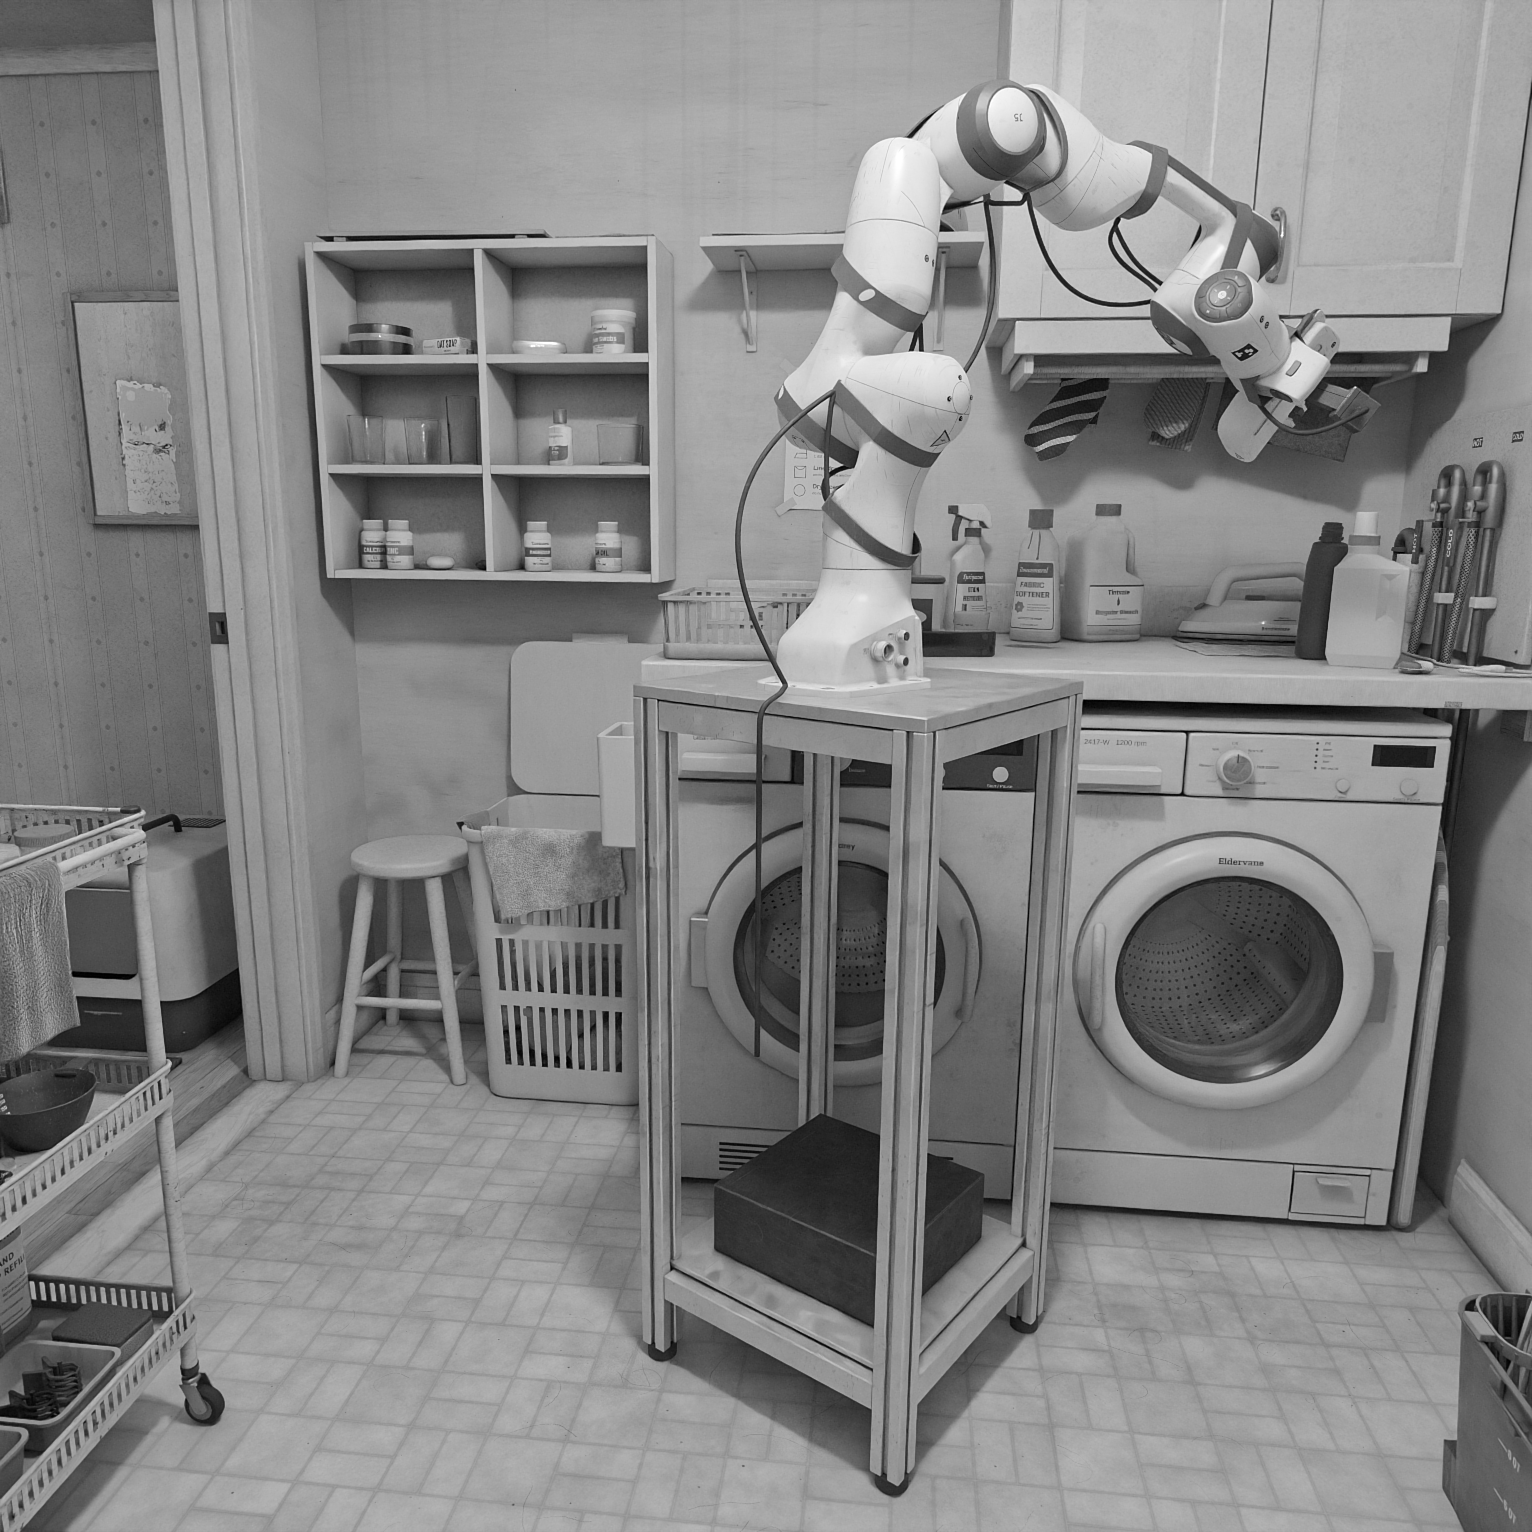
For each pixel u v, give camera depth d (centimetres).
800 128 225.1
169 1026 251.5
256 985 237.9
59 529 294.3
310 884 236.5
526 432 242.2
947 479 235.4
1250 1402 155.1
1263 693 174.4
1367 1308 174.2
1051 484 233.4
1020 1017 191.6
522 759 252.0
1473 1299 136.6
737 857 191.4
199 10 200.6
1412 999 183.8
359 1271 180.6
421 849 247.1
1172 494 231.2
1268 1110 190.1
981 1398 155.4
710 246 211.7
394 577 233.8
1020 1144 163.0
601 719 248.9
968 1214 160.5
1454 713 202.9
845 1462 144.5
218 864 262.3
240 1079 242.6
